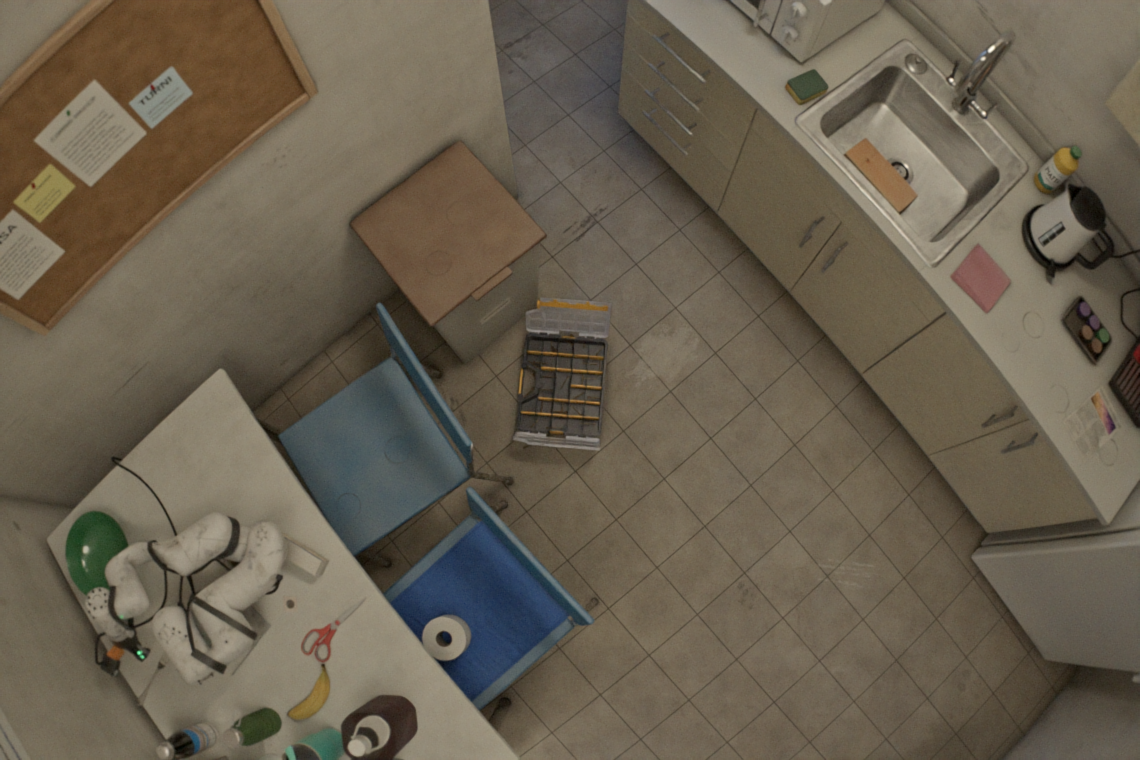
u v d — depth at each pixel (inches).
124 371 71.27
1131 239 67.81
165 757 56.17
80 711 56.62
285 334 92.43
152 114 47.99
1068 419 66.78
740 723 94.31
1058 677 94.57
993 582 94.90
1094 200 62.39
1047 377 67.69
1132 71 44.03
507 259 81.19
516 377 103.70
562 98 112.58
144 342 70.47
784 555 98.98
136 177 51.84
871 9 73.55
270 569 60.83
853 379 103.90
